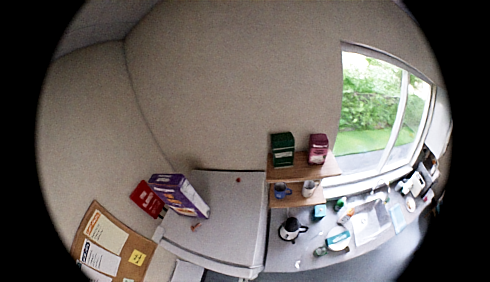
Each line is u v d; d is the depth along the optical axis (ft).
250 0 0.956
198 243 1.331
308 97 1.597
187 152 2.711
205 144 2.455
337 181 2.786
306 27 1.051
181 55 1.539
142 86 1.938
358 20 0.653
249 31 1.246
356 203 2.388
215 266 1.016
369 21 0.546
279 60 1.407
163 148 2.851
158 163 2.761
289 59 1.370
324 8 0.778
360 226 2.010
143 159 2.305
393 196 1.654
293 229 2.054
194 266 2.639
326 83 1.415
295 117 1.810
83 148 0.831
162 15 1.092
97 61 0.855
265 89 1.671
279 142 1.595
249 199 1.942
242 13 1.097
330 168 1.575
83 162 0.796
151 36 1.325
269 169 1.893
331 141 1.891
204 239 1.393
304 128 1.877
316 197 2.069
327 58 1.216
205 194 2.173
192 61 1.585
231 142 2.302
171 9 1.040
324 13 0.831
